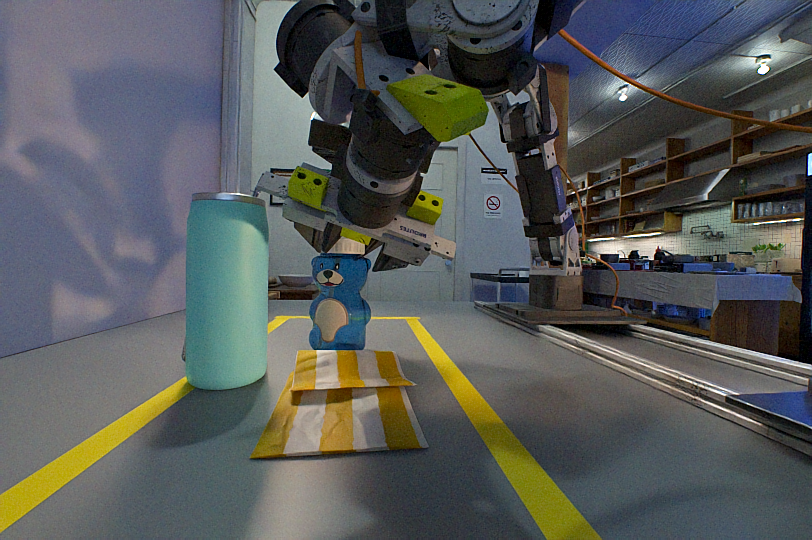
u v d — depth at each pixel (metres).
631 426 0.259
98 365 0.371
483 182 3.203
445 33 0.207
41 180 0.432
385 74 0.222
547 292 0.669
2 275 0.386
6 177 0.387
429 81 0.219
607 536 0.152
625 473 0.199
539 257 0.692
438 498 0.176
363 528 0.154
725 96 4.456
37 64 0.419
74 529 0.146
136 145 0.613
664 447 0.229
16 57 0.393
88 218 0.510
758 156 4.282
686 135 5.659
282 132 3.054
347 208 0.301
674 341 0.516
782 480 0.192
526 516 0.164
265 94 3.035
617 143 6.368
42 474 0.182
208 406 0.278
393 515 0.163
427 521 0.160
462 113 0.199
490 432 0.247
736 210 4.570
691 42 3.422
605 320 0.606
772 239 4.357
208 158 0.895
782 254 4.239
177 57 0.734
